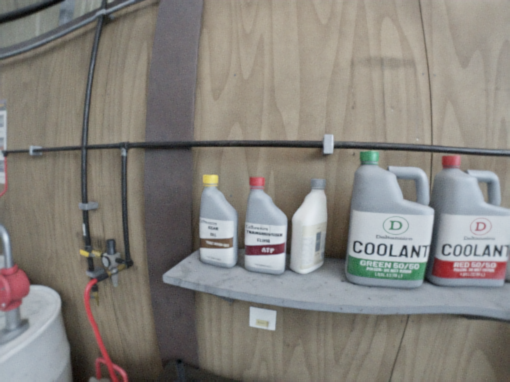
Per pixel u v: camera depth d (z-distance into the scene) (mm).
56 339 694
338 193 598
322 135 603
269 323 658
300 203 625
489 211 354
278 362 660
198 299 723
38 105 952
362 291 417
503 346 484
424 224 389
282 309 650
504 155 427
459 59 489
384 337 571
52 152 914
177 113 679
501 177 473
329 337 615
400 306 349
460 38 484
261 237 503
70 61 868
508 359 483
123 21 772
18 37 1338
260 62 637
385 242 417
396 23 531
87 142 777
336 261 579
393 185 418
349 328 599
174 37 675
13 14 910
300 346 639
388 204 415
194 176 704
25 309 715
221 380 653
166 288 720
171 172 691
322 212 529
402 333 556
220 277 482
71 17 922
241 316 685
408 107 540
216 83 674
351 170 587
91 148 751
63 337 751
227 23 658
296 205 628
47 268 988
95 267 833
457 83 496
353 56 570
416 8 510
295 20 605
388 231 415
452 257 378
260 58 637
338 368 609
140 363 832
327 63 590
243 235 671
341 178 595
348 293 414
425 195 419
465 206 370
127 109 768
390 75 547
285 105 625
